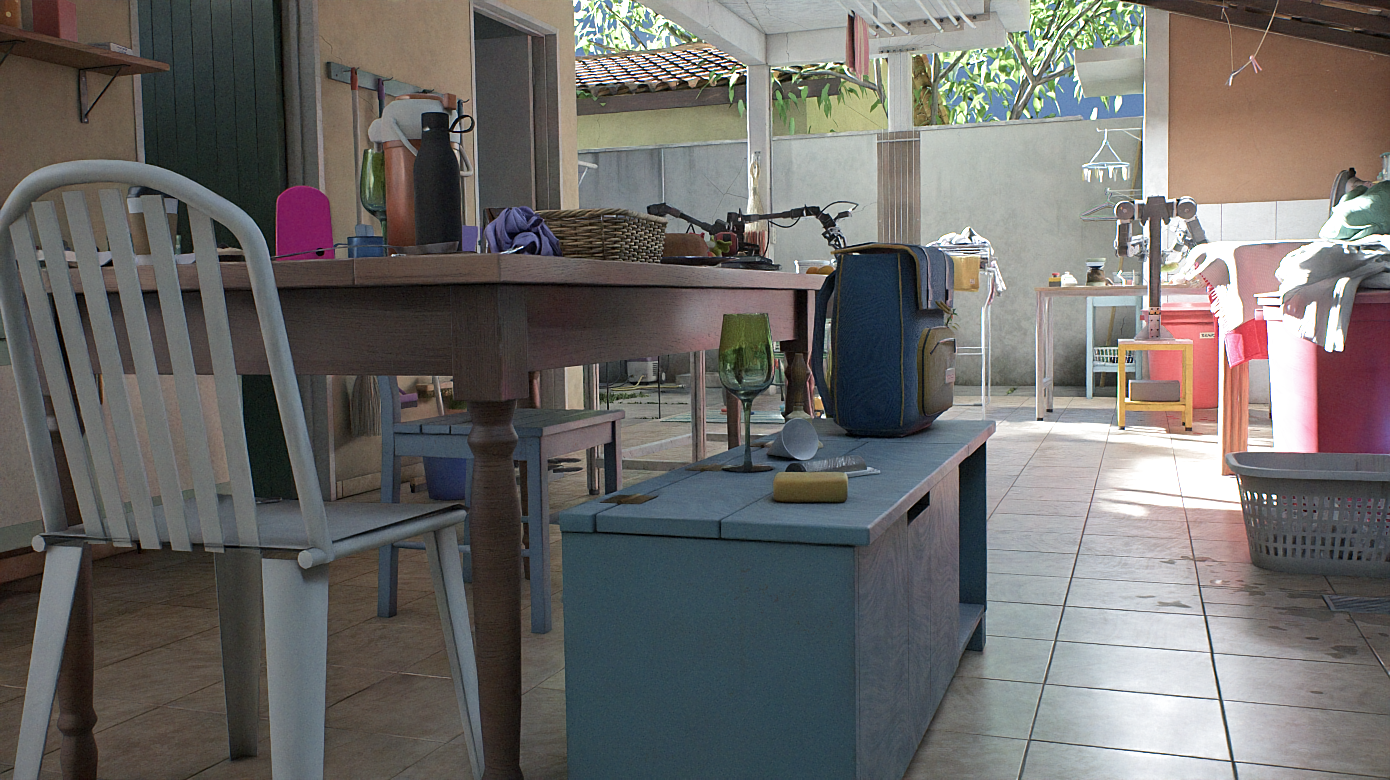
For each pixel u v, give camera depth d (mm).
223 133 4464
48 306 1433
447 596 1707
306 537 1490
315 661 1418
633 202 10861
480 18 6404
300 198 1863
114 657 2485
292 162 4430
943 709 2082
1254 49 7681
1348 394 3470
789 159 10330
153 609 2882
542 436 2570
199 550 3589
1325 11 7016
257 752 1918
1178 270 7916
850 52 7275
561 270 1549
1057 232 9605
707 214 10623
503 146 6250
